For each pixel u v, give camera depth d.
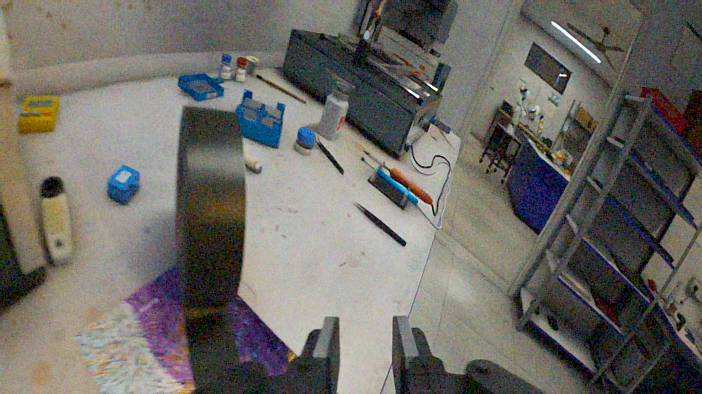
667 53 1.240
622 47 3.102
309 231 0.450
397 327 0.117
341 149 0.717
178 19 0.571
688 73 1.177
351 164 0.682
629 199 1.567
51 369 0.155
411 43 1.549
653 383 1.604
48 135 0.309
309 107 0.830
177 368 0.223
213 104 0.602
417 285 0.467
